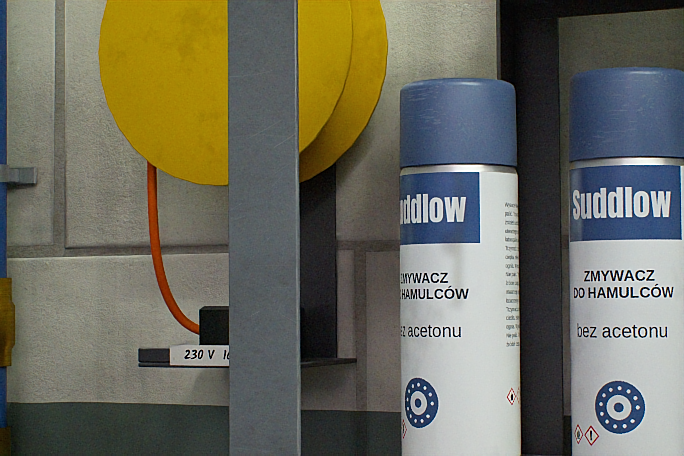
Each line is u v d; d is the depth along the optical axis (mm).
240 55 861
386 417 1380
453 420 858
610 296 827
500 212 870
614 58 1314
